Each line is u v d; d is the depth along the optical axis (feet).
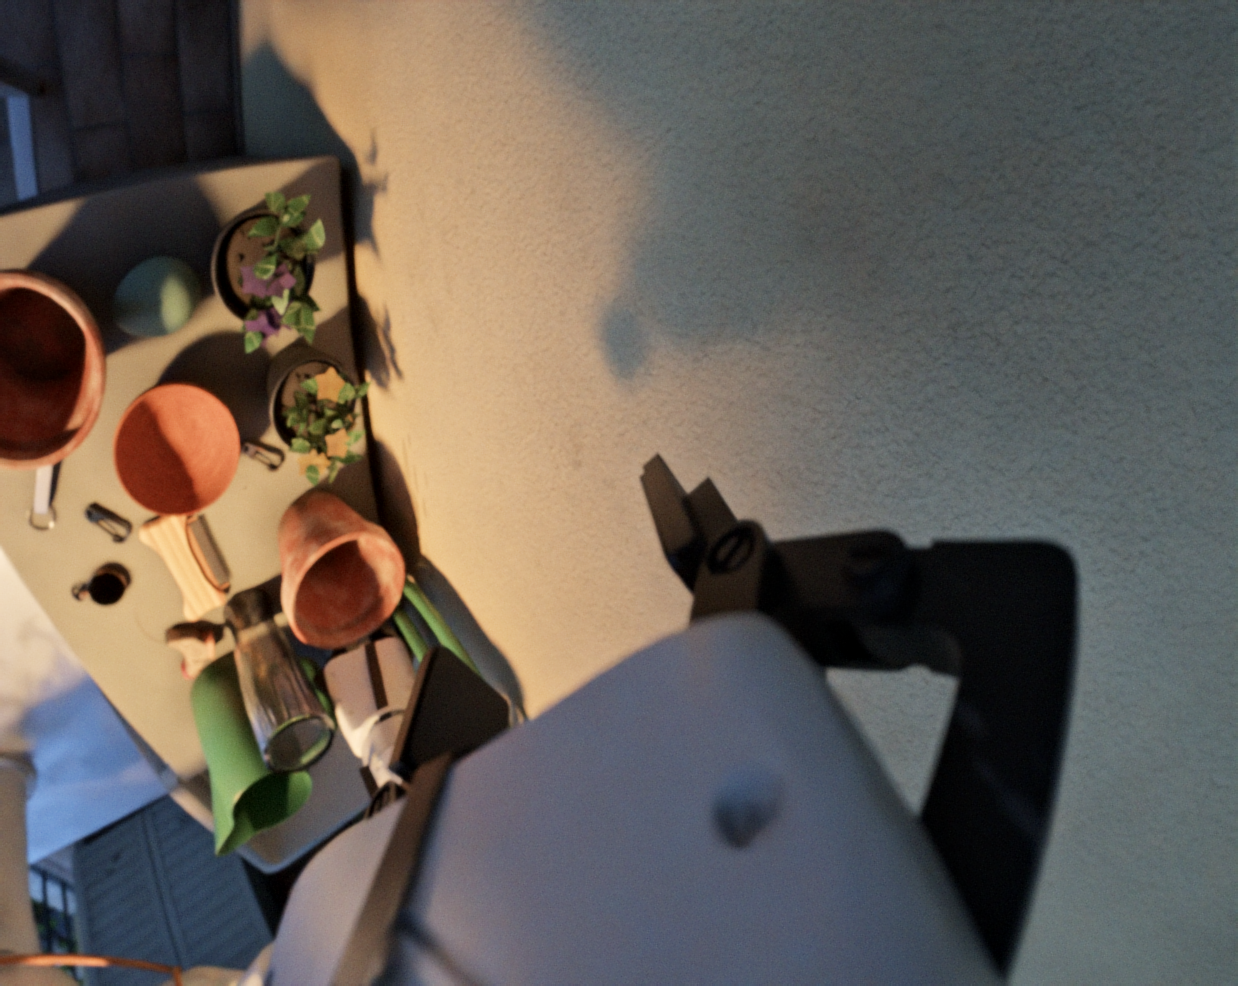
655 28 0.536
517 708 1.676
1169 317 0.267
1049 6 0.251
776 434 0.630
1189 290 0.247
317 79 1.353
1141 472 0.318
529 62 0.700
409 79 0.953
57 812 1.368
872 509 0.561
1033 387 0.385
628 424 0.820
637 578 0.935
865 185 0.445
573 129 0.690
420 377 1.351
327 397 1.149
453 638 1.544
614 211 0.694
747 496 0.695
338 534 1.401
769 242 0.548
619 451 0.857
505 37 0.714
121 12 1.639
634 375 0.776
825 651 0.215
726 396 0.668
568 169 0.726
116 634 1.136
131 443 0.992
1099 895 0.402
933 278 0.429
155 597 1.235
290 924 0.166
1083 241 0.308
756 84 0.482
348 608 1.675
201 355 1.138
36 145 1.582
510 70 0.734
